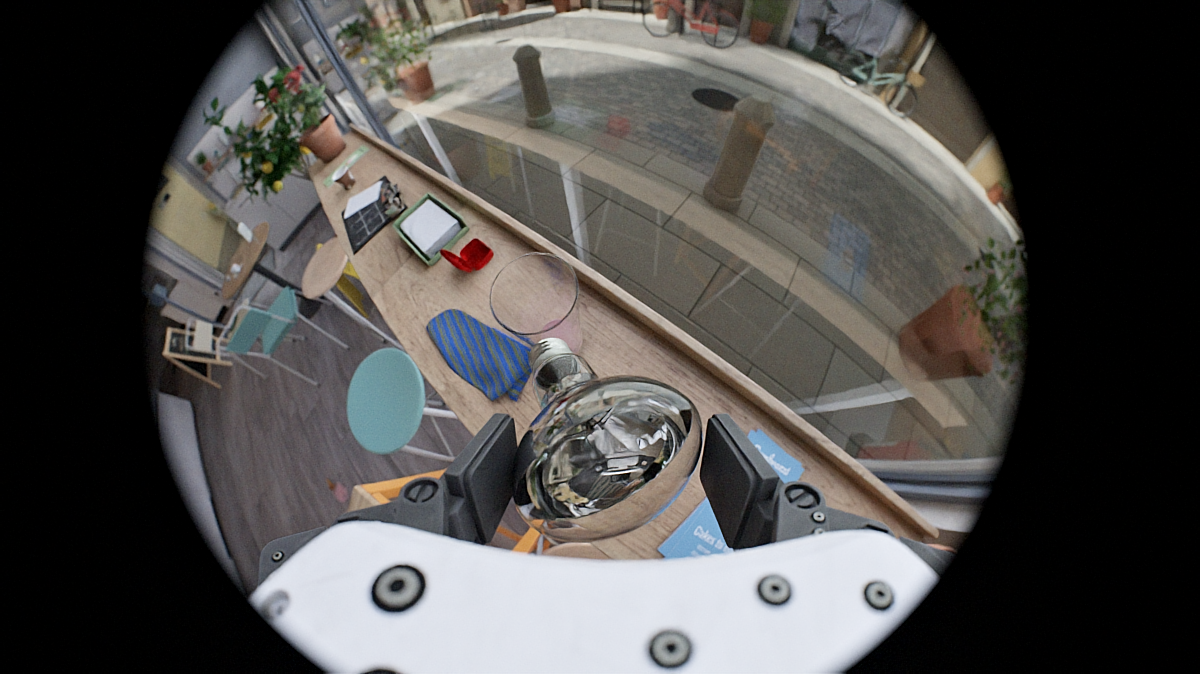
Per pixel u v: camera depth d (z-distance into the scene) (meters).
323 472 1.190
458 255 0.474
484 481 0.068
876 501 0.233
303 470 1.190
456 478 0.059
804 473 0.279
